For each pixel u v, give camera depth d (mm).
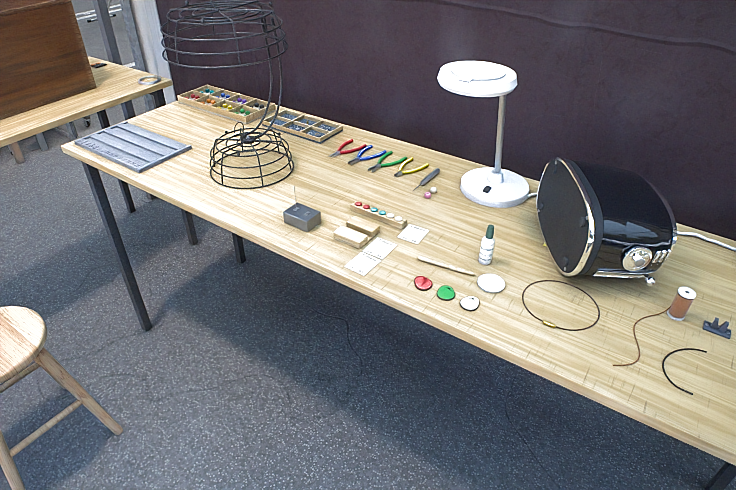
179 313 2024
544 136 1464
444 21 1467
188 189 1275
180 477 1473
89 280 2182
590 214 897
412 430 1606
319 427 1614
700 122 1215
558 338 875
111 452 1533
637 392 782
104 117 2308
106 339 1907
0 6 1590
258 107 1697
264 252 2348
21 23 1589
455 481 1470
